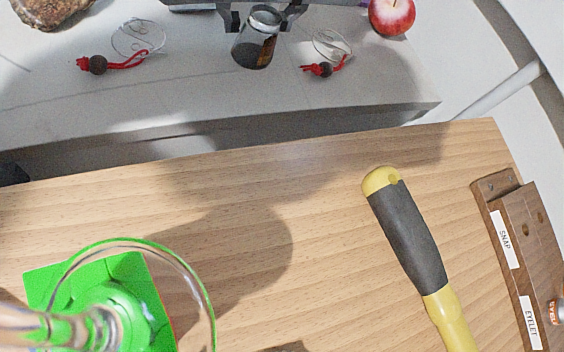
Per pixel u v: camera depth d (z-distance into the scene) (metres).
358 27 0.427
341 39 0.400
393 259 0.222
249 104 0.306
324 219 0.216
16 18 0.253
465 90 0.457
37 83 0.238
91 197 0.169
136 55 0.274
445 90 0.494
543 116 0.346
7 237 0.141
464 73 0.452
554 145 0.337
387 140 0.267
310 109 0.331
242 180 0.207
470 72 0.441
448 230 0.252
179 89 0.287
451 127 0.312
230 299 0.174
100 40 0.278
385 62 0.414
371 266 0.213
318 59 0.367
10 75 0.231
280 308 0.182
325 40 0.387
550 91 0.329
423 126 0.294
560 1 0.255
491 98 0.386
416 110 0.447
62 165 0.275
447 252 0.243
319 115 0.352
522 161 0.387
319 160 0.234
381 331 0.196
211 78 0.304
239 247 0.189
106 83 0.263
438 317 0.189
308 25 0.389
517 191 0.267
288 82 0.335
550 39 0.281
